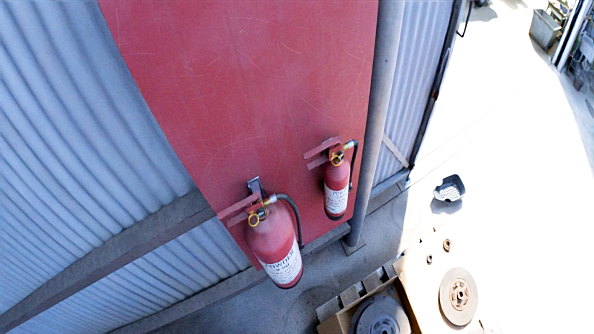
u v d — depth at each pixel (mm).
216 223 1091
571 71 2819
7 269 478
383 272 1467
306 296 1703
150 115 597
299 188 961
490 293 1469
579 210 1515
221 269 1427
